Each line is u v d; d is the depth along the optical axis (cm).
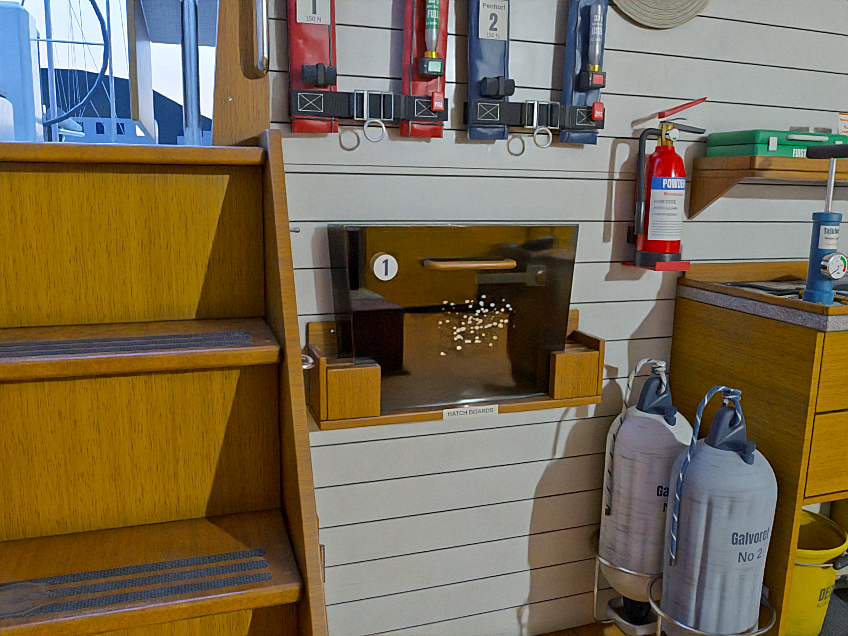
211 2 242.1
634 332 168.4
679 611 138.9
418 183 144.5
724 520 131.4
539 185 153.5
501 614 170.6
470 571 165.4
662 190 150.8
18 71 375.7
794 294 145.4
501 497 164.5
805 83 172.1
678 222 152.7
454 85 143.3
